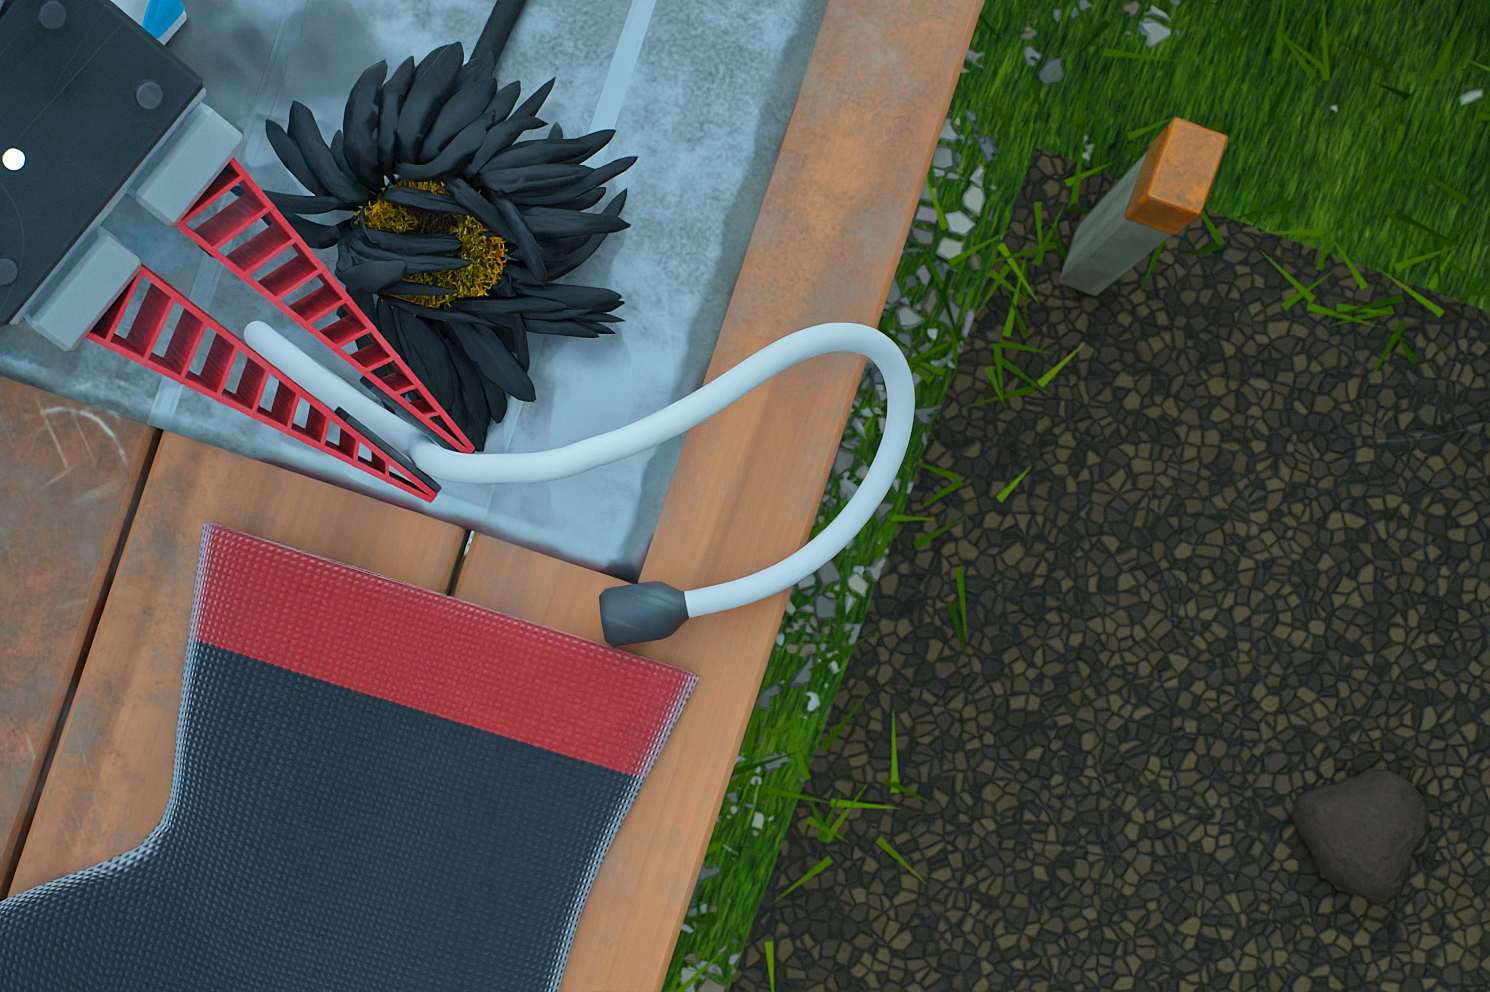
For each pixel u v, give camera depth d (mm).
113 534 666
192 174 523
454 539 664
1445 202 1327
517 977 652
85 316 522
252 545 656
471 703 652
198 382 547
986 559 1322
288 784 652
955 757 1319
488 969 651
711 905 1317
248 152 668
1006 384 1326
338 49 668
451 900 651
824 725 1320
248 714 654
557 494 664
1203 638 1320
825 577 1323
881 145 667
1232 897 1315
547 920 653
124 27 501
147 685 663
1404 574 1321
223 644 656
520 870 652
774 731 1320
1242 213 1328
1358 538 1321
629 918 660
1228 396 1325
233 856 652
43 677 664
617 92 668
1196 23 1332
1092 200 1329
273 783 652
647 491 664
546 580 664
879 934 1316
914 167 667
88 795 663
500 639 653
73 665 665
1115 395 1325
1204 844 1316
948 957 1315
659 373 665
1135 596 1321
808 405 665
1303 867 1315
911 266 1328
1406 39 1331
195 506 665
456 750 652
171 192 522
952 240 1329
